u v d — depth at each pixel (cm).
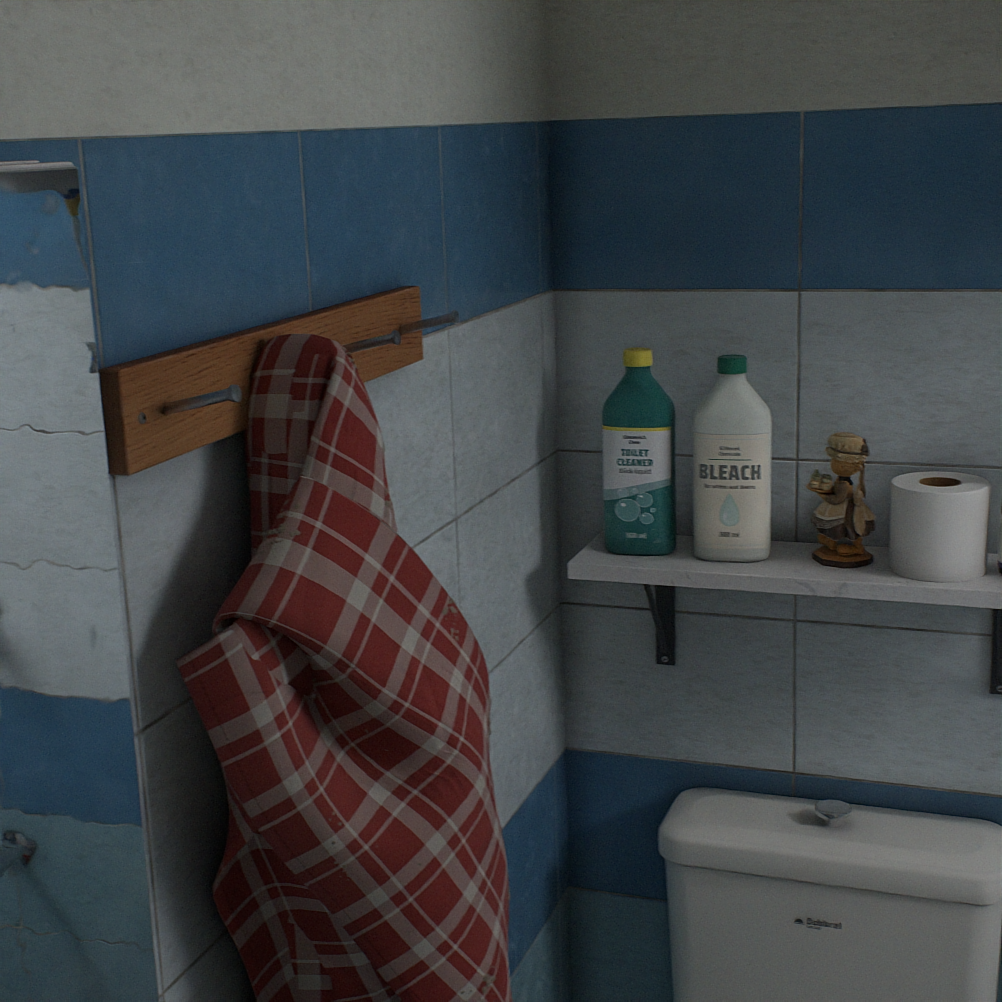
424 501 152.6
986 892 172.0
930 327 173.8
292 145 123.1
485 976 115.2
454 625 115.4
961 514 165.2
